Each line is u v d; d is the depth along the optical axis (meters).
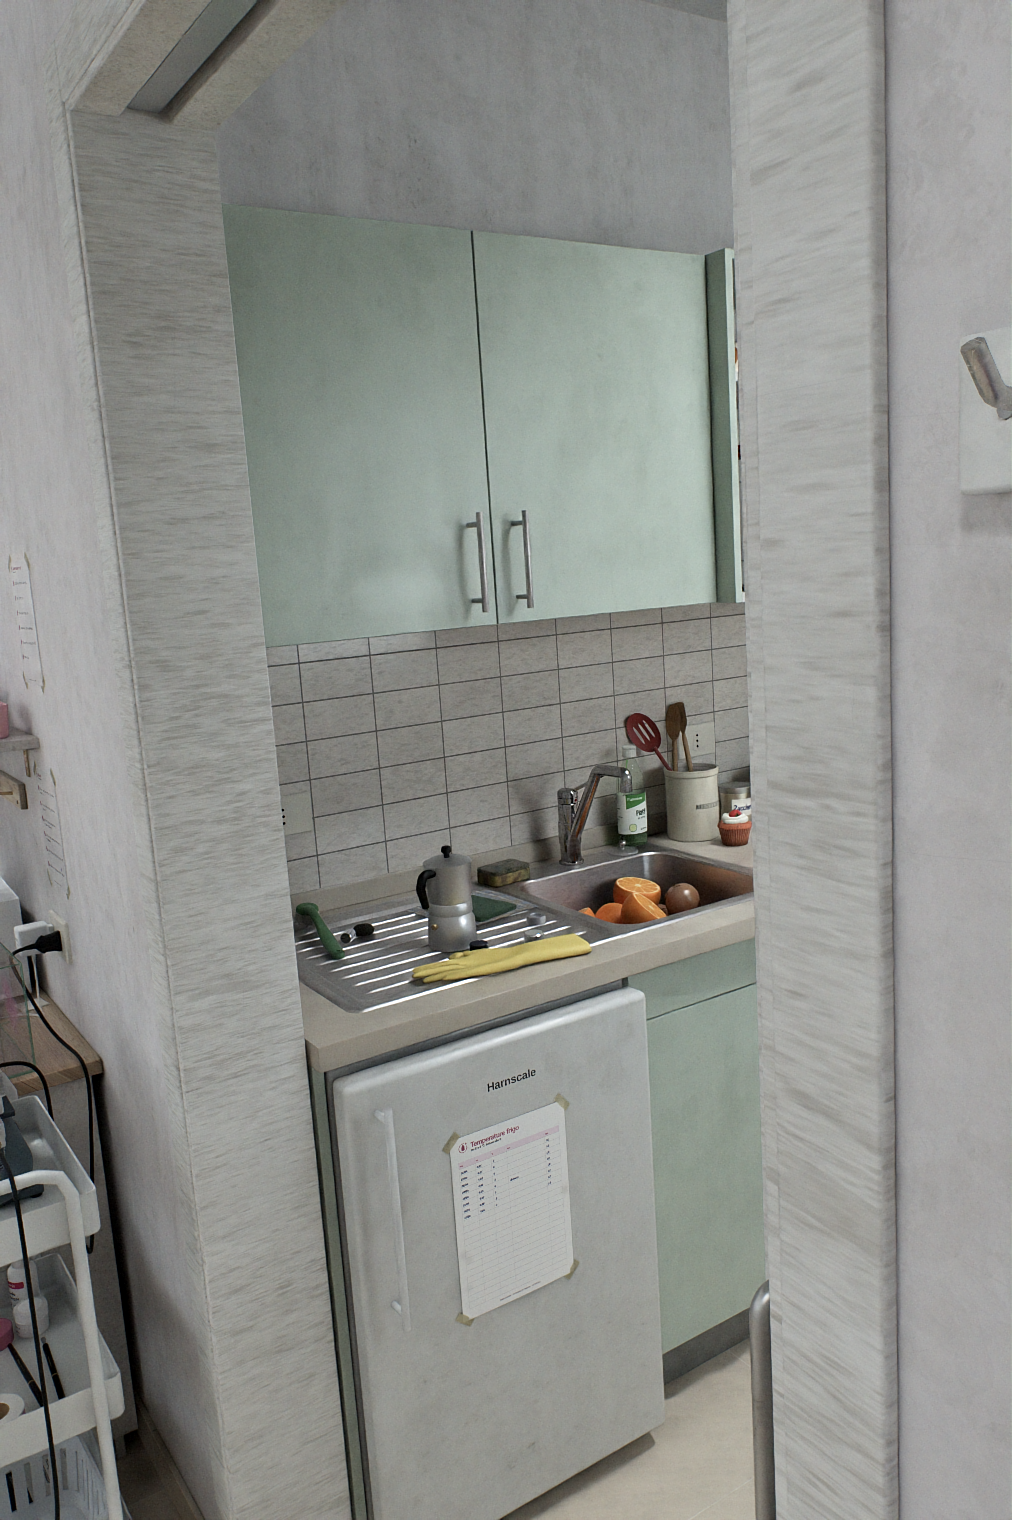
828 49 0.488
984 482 0.453
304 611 1.881
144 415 1.457
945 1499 0.567
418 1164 1.732
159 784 1.516
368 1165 1.686
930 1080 0.538
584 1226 1.923
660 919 2.115
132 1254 2.054
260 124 2.096
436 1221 1.761
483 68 2.325
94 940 1.940
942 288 0.474
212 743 1.549
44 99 1.475
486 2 2.313
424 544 1.987
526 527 2.043
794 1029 0.589
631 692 2.691
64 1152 1.760
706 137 2.646
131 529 1.463
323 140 2.162
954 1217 0.538
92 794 1.803
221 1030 1.599
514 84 2.366
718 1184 2.169
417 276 1.927
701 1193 2.147
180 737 1.525
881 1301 0.568
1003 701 0.478
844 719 0.533
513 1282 1.851
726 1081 2.152
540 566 2.120
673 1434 2.108
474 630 2.444
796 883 0.573
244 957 1.606
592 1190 1.924
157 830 1.521
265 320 1.796
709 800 2.649
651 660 2.714
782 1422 0.648
